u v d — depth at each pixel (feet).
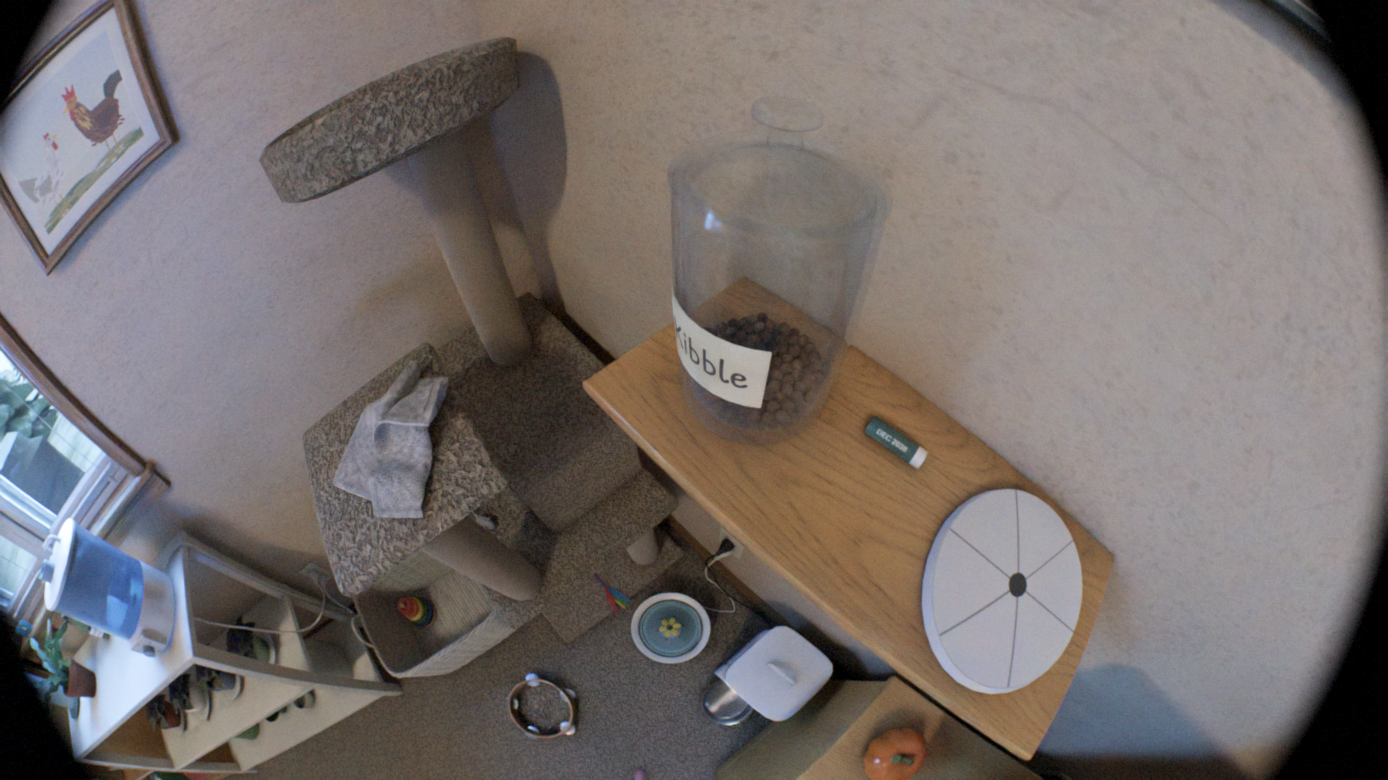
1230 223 0.193
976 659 0.517
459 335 2.589
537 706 2.876
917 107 0.601
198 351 1.221
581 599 3.565
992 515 0.713
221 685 1.114
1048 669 0.450
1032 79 0.391
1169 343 0.375
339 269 1.836
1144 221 0.346
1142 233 0.358
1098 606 0.521
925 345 0.907
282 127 1.132
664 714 2.886
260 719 1.233
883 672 2.269
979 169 0.578
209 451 1.438
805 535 0.776
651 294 1.825
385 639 2.661
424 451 1.247
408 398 1.296
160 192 0.700
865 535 0.763
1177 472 0.401
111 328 0.642
